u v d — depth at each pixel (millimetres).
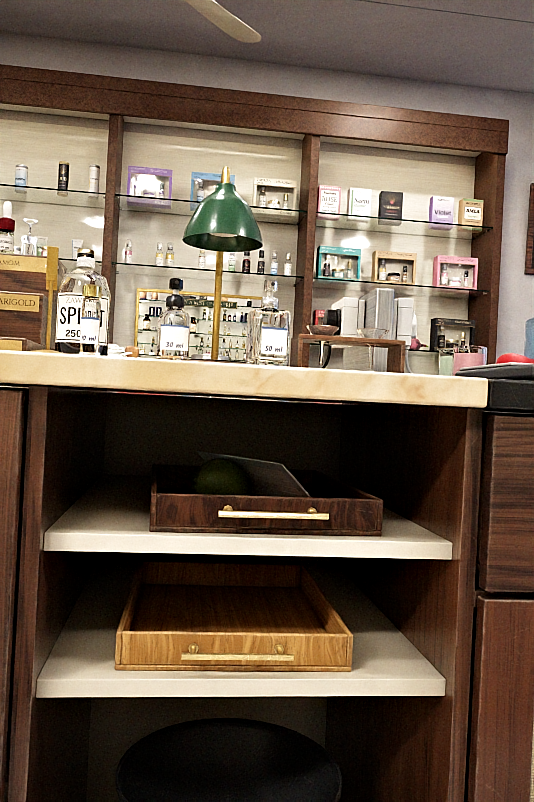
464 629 716
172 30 3125
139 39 3219
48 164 3230
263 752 977
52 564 738
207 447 1236
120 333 3274
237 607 933
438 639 761
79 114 3215
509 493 702
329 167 3403
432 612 782
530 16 2874
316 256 3395
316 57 3302
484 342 3286
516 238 3544
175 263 3306
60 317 838
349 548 721
